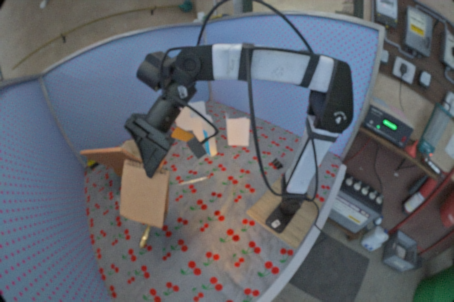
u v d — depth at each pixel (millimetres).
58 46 465
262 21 587
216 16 1033
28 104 196
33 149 215
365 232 931
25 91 167
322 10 2792
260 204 502
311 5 2910
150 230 438
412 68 304
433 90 236
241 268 348
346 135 591
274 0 3577
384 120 443
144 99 856
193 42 886
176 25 717
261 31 630
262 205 498
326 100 191
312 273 801
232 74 208
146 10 893
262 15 564
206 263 362
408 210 530
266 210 482
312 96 250
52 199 252
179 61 193
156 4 916
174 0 1003
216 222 469
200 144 287
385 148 695
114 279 276
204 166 671
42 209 179
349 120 196
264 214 471
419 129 421
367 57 347
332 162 640
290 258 354
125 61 643
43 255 97
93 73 533
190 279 322
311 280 758
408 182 577
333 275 737
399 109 480
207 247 402
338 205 947
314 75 182
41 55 360
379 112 451
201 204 524
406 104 457
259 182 589
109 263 315
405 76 369
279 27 552
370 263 685
